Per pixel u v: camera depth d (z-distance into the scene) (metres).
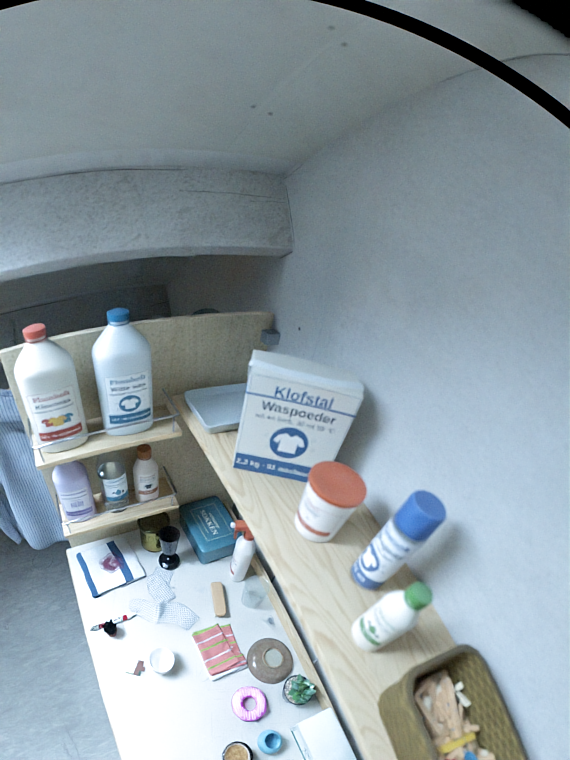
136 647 1.062
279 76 0.179
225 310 0.885
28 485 1.043
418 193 0.269
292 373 0.498
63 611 2.090
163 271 1.016
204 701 0.991
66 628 2.040
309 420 0.553
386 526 0.475
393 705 0.431
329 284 0.512
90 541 1.232
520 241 0.200
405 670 0.507
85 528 0.979
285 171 0.431
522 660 0.403
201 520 1.174
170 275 1.072
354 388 0.496
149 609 1.117
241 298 0.788
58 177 0.376
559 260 0.173
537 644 0.374
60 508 1.013
